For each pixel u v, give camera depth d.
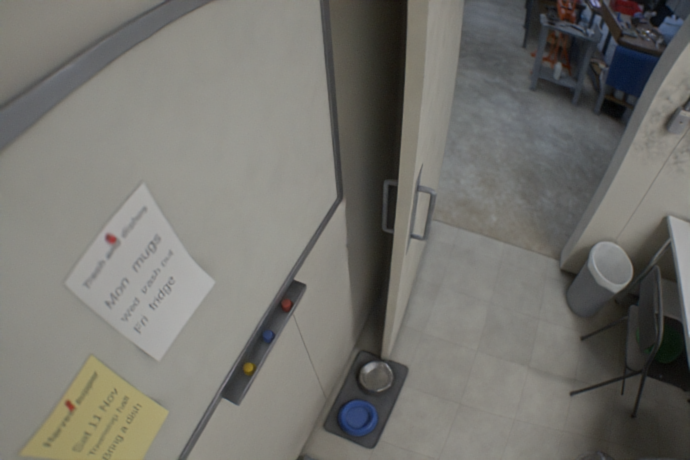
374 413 1.617
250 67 0.463
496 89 3.385
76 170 0.274
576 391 1.561
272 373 0.928
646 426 1.406
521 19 4.914
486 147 2.813
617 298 1.881
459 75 3.557
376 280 1.867
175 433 0.537
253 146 0.537
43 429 0.277
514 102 3.237
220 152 0.471
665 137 1.167
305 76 0.603
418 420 1.630
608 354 1.704
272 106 0.546
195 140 0.418
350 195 1.074
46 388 0.278
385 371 1.780
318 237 0.885
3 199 0.209
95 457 0.355
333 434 1.611
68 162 0.262
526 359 1.766
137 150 0.340
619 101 2.922
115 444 0.390
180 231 0.445
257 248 0.644
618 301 1.878
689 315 1.061
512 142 2.851
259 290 0.698
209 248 0.514
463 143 2.849
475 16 4.834
